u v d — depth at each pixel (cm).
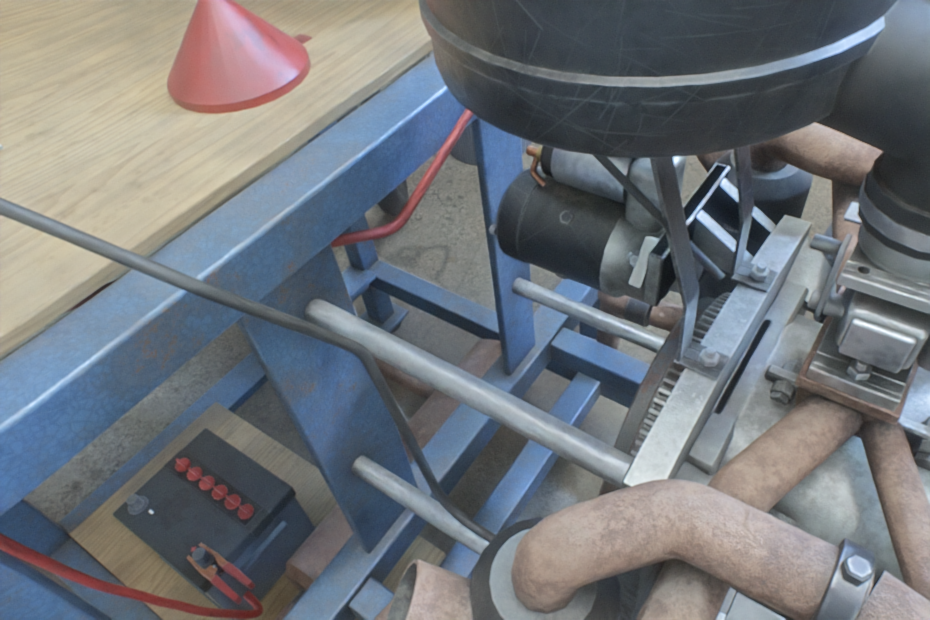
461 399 47.6
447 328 173.2
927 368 36.0
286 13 66.7
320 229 50.5
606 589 37.7
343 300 57.8
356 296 157.9
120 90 58.7
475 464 145.6
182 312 43.1
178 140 52.4
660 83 27.7
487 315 144.3
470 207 206.2
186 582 109.4
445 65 34.9
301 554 92.2
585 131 30.4
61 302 41.6
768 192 59.8
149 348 42.0
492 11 28.9
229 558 95.3
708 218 51.1
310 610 75.8
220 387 137.6
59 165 51.4
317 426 61.5
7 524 107.9
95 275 42.7
